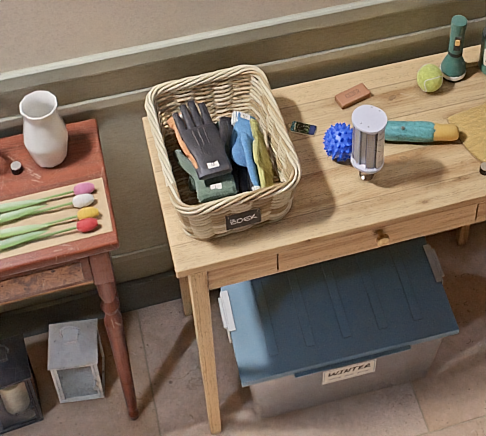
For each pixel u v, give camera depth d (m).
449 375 3.064
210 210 2.302
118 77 2.566
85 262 2.411
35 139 2.417
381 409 2.991
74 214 2.405
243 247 2.394
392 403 3.004
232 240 2.406
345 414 2.979
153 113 2.469
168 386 3.025
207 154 2.410
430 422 2.969
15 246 2.346
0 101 2.506
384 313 2.871
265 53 2.657
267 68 2.685
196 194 2.473
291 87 2.717
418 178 2.532
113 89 2.587
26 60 2.447
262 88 2.542
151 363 3.071
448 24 2.783
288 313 2.866
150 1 2.439
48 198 2.419
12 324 3.056
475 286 3.262
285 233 2.421
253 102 2.614
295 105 2.677
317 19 2.609
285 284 2.925
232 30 2.557
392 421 2.968
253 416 2.970
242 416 2.970
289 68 2.718
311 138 2.607
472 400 3.014
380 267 2.967
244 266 2.457
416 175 2.538
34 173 2.481
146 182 2.847
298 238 2.413
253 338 2.814
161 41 2.528
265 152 2.477
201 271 2.374
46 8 2.365
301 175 2.531
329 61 2.744
